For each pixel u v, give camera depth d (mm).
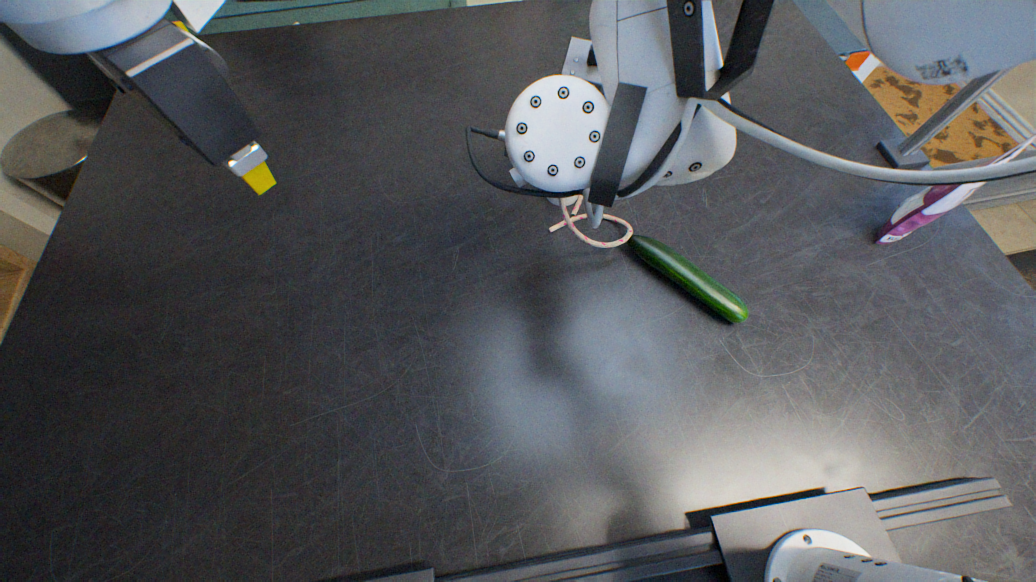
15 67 1230
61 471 492
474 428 507
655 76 239
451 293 595
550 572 413
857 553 403
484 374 539
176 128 208
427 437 503
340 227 653
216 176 707
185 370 548
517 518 462
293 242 641
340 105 786
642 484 476
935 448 489
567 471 483
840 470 479
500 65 834
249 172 262
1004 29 115
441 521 462
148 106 219
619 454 491
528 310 580
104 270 622
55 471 492
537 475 482
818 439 495
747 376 532
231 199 683
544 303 585
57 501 477
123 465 494
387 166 711
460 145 732
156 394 533
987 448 488
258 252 633
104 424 517
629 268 609
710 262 612
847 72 807
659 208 660
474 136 742
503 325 570
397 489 477
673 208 660
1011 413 506
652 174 250
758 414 510
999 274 595
